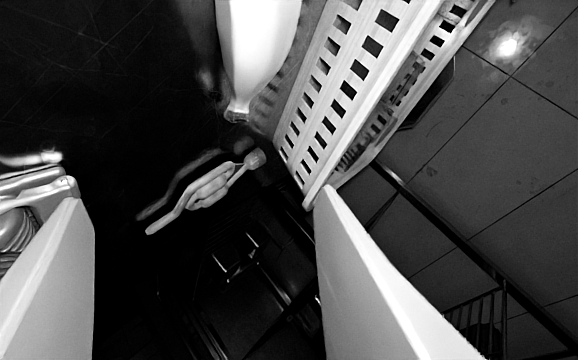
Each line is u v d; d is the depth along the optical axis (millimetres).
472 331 715
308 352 1468
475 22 343
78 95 135
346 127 246
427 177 811
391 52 200
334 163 258
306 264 1386
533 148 621
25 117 124
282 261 1538
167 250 1532
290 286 1568
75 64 125
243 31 139
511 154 652
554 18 533
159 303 1936
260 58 154
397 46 196
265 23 136
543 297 705
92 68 132
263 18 134
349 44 226
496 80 626
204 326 1351
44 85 122
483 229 751
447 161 757
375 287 54
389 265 57
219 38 170
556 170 606
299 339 1495
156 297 1845
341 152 249
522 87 599
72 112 138
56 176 150
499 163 675
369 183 960
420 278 944
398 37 194
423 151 793
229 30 143
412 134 799
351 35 223
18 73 112
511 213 693
